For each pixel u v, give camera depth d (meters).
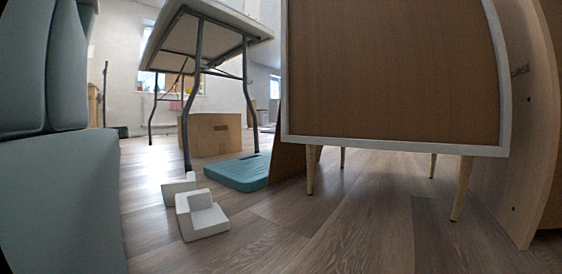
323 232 0.256
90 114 1.440
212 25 0.688
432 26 0.188
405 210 0.290
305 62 0.340
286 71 0.363
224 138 0.924
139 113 2.074
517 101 0.140
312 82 0.334
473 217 0.201
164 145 1.200
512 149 0.155
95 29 1.280
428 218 0.245
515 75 0.136
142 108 2.110
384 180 0.475
